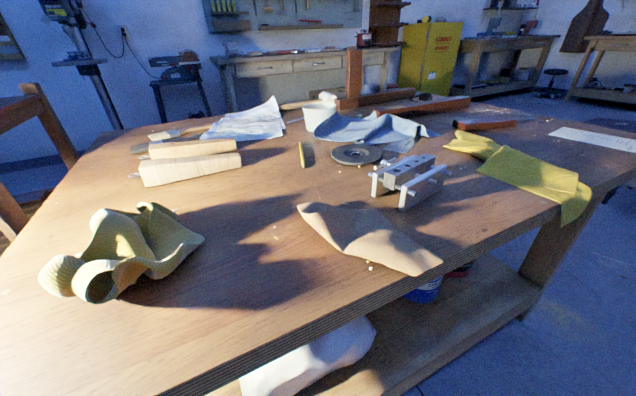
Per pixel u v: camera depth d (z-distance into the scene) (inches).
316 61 106.18
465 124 29.92
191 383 9.26
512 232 16.03
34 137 98.01
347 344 26.48
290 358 24.95
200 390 9.67
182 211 18.20
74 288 11.09
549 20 171.23
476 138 26.98
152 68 104.02
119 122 99.31
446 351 29.99
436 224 15.92
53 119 32.80
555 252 34.17
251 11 109.12
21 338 10.64
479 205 17.47
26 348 10.27
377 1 130.16
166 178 21.45
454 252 13.85
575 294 45.12
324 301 11.59
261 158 25.76
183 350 9.98
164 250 14.56
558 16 166.82
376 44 132.91
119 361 9.72
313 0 117.42
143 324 10.96
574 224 31.54
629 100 135.10
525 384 34.01
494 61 186.87
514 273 39.16
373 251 13.33
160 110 99.13
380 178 17.76
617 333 39.17
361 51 38.71
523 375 34.90
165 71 97.60
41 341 10.49
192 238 15.20
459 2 152.03
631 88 136.55
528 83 178.45
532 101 163.78
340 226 14.79
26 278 13.41
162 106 108.51
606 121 96.13
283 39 120.06
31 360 9.87
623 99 136.87
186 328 10.74
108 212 13.79
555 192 18.38
